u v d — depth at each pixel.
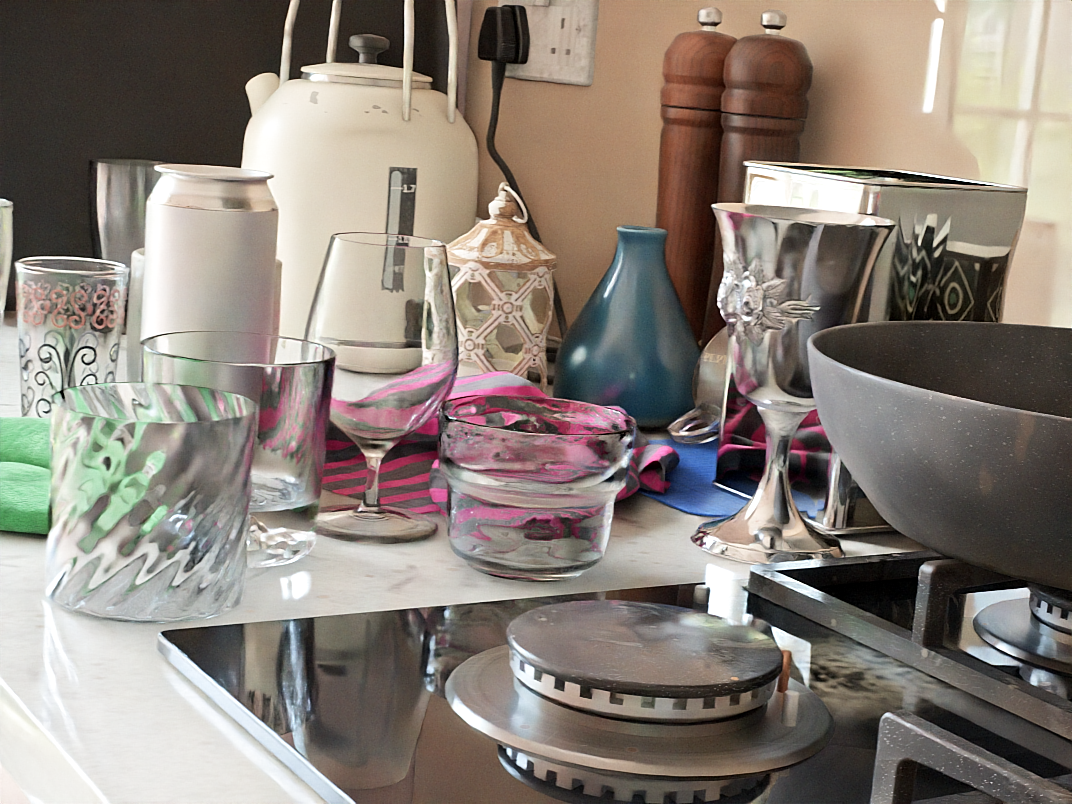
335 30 1.362
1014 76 1.115
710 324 1.268
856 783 0.616
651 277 1.215
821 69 1.263
